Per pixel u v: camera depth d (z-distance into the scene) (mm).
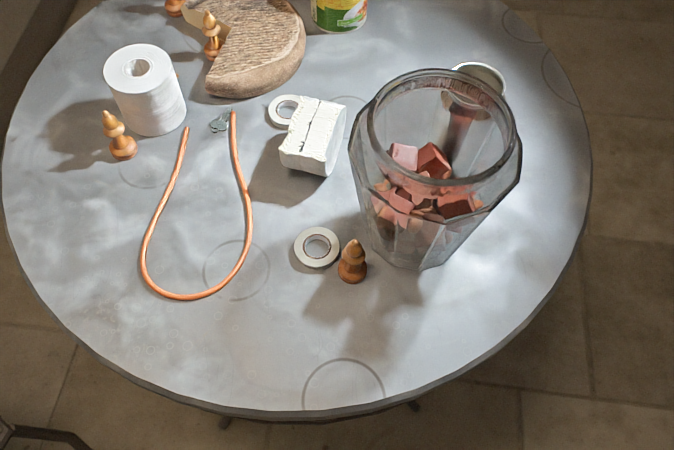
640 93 1703
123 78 618
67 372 1287
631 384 1282
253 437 1221
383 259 597
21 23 1614
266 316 566
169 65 628
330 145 621
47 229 612
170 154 662
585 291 1392
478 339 556
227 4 739
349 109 697
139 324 561
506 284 585
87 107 695
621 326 1348
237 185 641
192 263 593
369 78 722
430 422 1238
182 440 1217
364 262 582
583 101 1687
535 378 1287
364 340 554
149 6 783
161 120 654
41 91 706
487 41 755
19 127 679
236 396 528
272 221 619
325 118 621
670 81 1727
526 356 1311
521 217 624
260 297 575
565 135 679
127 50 638
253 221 619
